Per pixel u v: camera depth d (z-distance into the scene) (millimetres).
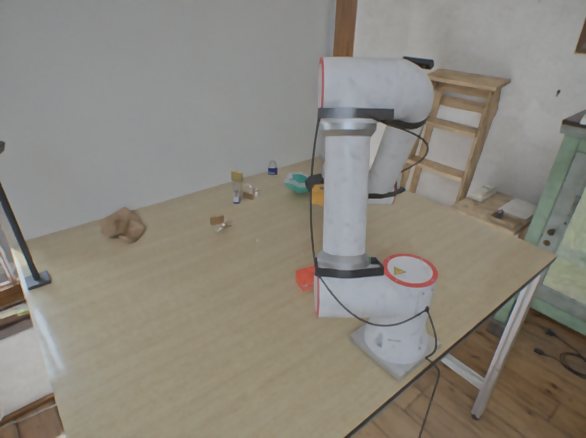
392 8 2219
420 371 876
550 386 1892
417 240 1345
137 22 1247
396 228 1413
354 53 2168
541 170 2067
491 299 1088
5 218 1226
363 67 712
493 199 2164
